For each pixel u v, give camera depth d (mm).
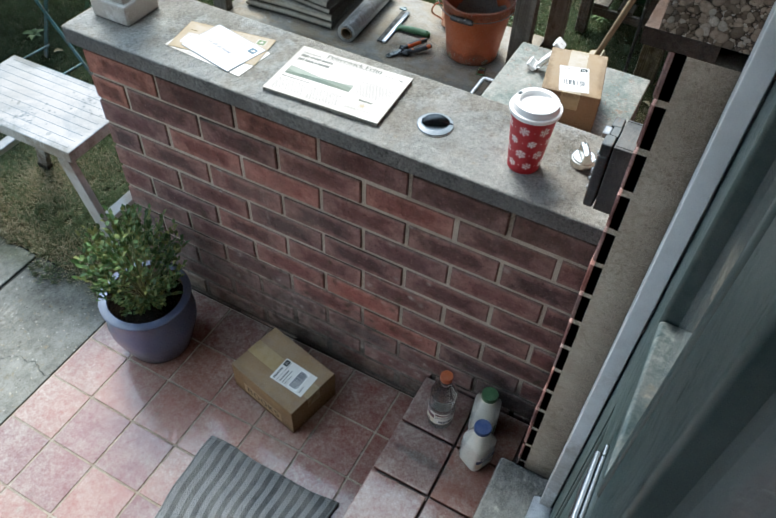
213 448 1923
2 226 2467
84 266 1775
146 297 2017
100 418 1984
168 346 2011
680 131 875
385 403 2040
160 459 1909
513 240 1432
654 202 963
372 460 1924
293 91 1497
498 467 1607
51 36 3245
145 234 1884
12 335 2165
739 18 755
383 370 2046
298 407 1901
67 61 3123
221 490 1851
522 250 1435
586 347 1232
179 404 2020
